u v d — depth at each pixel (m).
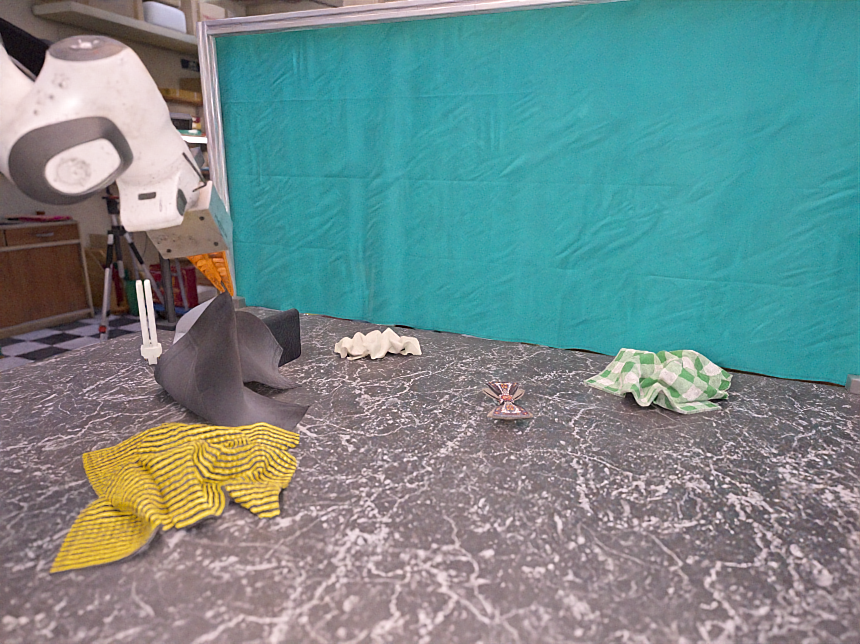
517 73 1.099
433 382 0.988
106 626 0.457
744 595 0.503
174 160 0.648
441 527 0.588
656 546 0.565
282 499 0.633
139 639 0.445
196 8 5.213
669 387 0.920
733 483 0.683
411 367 1.061
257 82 1.331
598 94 1.048
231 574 0.516
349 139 1.271
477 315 1.252
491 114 1.141
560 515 0.613
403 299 1.329
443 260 1.259
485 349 1.176
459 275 1.254
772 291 1.025
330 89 1.264
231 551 0.547
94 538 0.558
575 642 0.449
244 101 1.356
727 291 1.053
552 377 1.022
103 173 0.585
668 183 1.044
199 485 0.590
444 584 0.508
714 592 0.505
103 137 0.565
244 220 1.440
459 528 0.587
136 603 0.481
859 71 0.898
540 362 1.102
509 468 0.707
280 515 0.604
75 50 0.548
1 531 0.572
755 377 1.042
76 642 0.442
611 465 0.719
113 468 0.683
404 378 1.004
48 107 0.542
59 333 4.162
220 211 0.753
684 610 0.484
